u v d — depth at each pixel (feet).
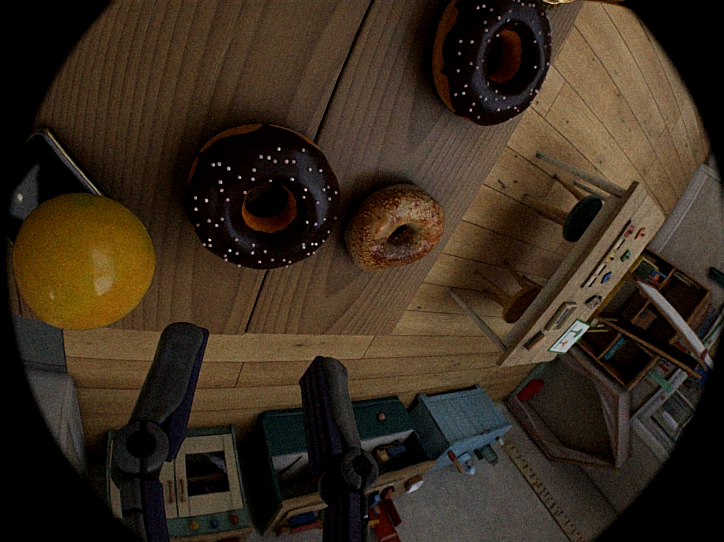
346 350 5.565
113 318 0.503
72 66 0.459
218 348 4.330
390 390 7.105
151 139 0.597
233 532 3.953
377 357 6.104
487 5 0.593
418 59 0.728
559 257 6.934
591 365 9.351
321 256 0.942
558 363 11.169
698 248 8.072
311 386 0.354
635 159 6.122
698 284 7.398
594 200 4.463
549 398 11.183
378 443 6.399
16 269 0.394
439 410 7.547
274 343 4.728
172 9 0.489
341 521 0.237
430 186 0.963
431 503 6.815
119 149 0.579
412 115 0.806
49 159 0.494
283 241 0.713
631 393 9.064
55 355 3.302
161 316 0.830
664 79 5.112
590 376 9.064
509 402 11.192
